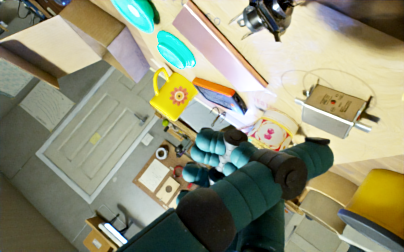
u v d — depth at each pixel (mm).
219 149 123
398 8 131
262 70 284
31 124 2570
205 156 139
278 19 150
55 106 2597
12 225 1928
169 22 336
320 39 185
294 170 80
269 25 151
